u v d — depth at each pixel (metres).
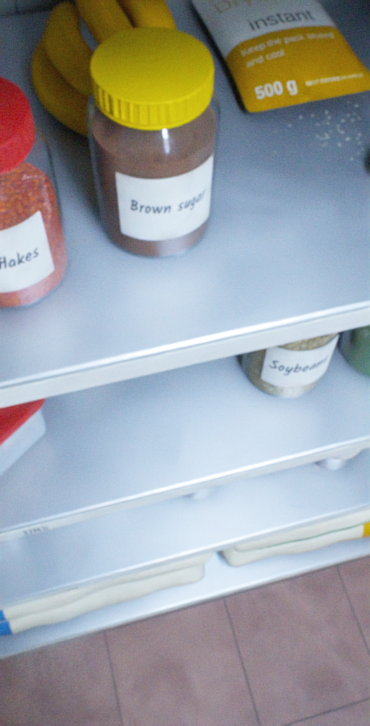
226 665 1.523
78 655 1.528
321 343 0.729
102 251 0.537
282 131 0.616
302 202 0.570
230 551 1.426
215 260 0.534
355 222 0.559
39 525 0.747
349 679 1.513
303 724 1.465
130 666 1.518
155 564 1.060
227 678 1.509
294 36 0.639
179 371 0.847
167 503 1.105
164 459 0.785
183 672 1.514
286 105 0.616
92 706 1.475
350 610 1.591
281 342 0.527
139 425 0.807
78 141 0.604
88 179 0.579
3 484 0.765
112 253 0.536
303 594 1.608
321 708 1.482
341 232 0.553
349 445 0.805
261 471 0.796
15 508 0.750
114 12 0.557
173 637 1.552
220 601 1.596
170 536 1.077
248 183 0.580
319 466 1.144
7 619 1.225
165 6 0.570
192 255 0.537
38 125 0.614
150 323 0.502
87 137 0.607
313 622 1.575
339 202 0.570
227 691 1.496
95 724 1.457
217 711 1.475
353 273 0.530
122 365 0.490
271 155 0.599
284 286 0.522
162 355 0.494
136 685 1.498
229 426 0.808
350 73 0.633
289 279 0.526
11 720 1.458
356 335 0.806
